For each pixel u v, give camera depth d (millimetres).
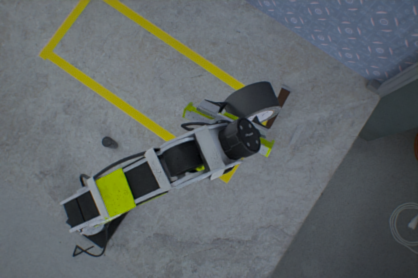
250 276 994
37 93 1059
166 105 1055
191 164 480
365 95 1059
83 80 1064
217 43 1079
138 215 1015
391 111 1317
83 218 589
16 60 1072
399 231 1741
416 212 1753
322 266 1720
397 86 954
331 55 1071
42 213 1751
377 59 951
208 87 1062
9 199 1759
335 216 1750
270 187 1025
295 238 1736
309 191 1024
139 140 1042
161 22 1088
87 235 985
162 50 1077
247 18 1090
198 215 1015
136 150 1038
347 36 942
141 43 1079
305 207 1018
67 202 601
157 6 1094
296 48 1078
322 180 1028
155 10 1093
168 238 1007
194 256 1000
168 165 491
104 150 1038
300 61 1073
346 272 1716
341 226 1744
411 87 1112
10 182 1026
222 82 1064
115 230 999
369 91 1061
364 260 1724
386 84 985
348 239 1736
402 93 1171
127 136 1043
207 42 1080
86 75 1066
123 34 1083
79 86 1062
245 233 1009
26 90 1060
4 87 1062
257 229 1010
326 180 1028
